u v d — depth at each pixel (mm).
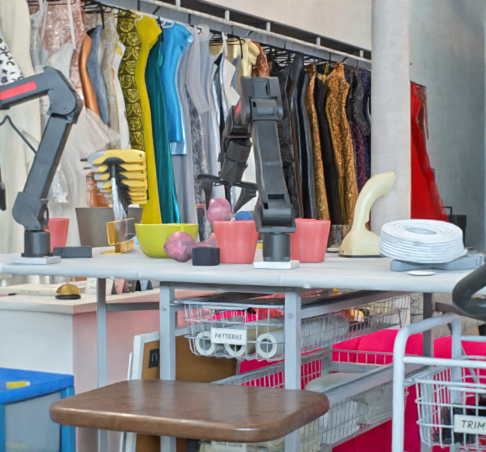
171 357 2409
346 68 9262
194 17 7924
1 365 3634
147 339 2373
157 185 6696
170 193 6662
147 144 6540
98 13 6245
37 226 2486
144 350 2370
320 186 8573
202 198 7036
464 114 13566
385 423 3467
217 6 7562
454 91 13207
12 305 3596
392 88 6601
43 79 2486
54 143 2489
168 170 6655
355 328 2877
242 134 2776
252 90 2512
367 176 9556
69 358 3500
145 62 6545
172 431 1859
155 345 2407
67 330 3500
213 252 2431
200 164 7035
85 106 6063
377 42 6634
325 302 2436
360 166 9367
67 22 5974
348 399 2837
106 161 2928
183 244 2546
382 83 6618
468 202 13753
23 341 3586
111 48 6235
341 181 9136
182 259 2559
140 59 6534
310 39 9177
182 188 6983
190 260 2646
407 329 2110
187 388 2152
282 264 2334
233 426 1818
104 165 2962
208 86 7284
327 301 2454
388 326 2861
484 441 2087
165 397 2055
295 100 8451
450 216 11826
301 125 8446
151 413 1903
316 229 2536
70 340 3496
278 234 2348
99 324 2951
